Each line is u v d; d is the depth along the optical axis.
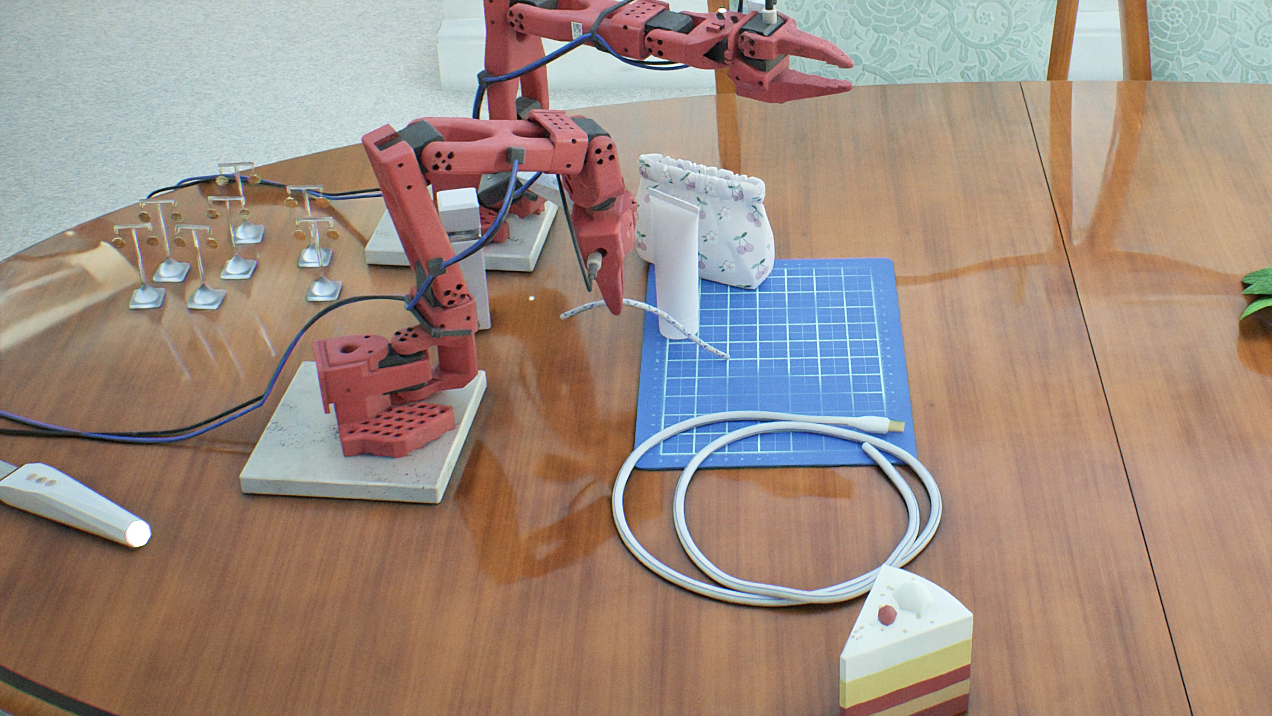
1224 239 1.809
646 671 1.316
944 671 1.257
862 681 1.225
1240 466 1.513
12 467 1.488
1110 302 1.715
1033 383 1.608
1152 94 2.066
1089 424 1.559
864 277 1.744
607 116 2.016
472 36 3.632
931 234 1.814
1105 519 1.457
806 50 1.538
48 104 3.629
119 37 3.882
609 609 1.368
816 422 1.546
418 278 1.501
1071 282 1.743
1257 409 1.578
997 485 1.491
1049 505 1.471
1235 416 1.570
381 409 1.512
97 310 1.695
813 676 1.312
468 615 1.362
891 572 1.277
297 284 1.733
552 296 1.718
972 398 1.589
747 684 1.305
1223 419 1.566
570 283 1.737
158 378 1.608
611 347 1.650
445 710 1.283
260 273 1.749
